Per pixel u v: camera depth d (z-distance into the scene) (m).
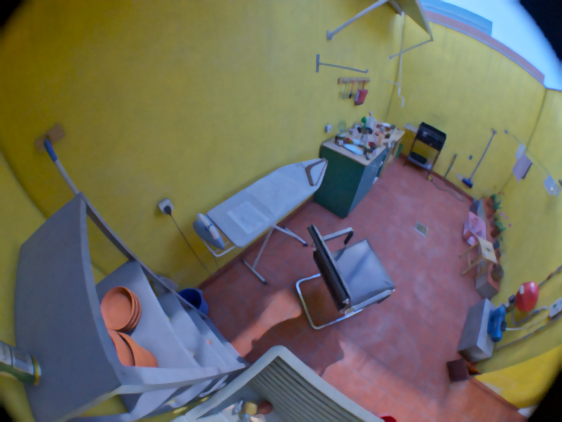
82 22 0.207
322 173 1.515
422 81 2.237
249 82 0.955
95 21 0.246
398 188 2.746
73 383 0.103
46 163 0.408
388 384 1.042
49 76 0.245
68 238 0.283
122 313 0.465
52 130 0.368
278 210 1.244
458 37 1.132
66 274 0.225
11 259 0.193
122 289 0.510
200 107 0.854
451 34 1.196
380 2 0.606
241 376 0.632
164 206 0.982
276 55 0.942
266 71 0.979
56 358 0.117
